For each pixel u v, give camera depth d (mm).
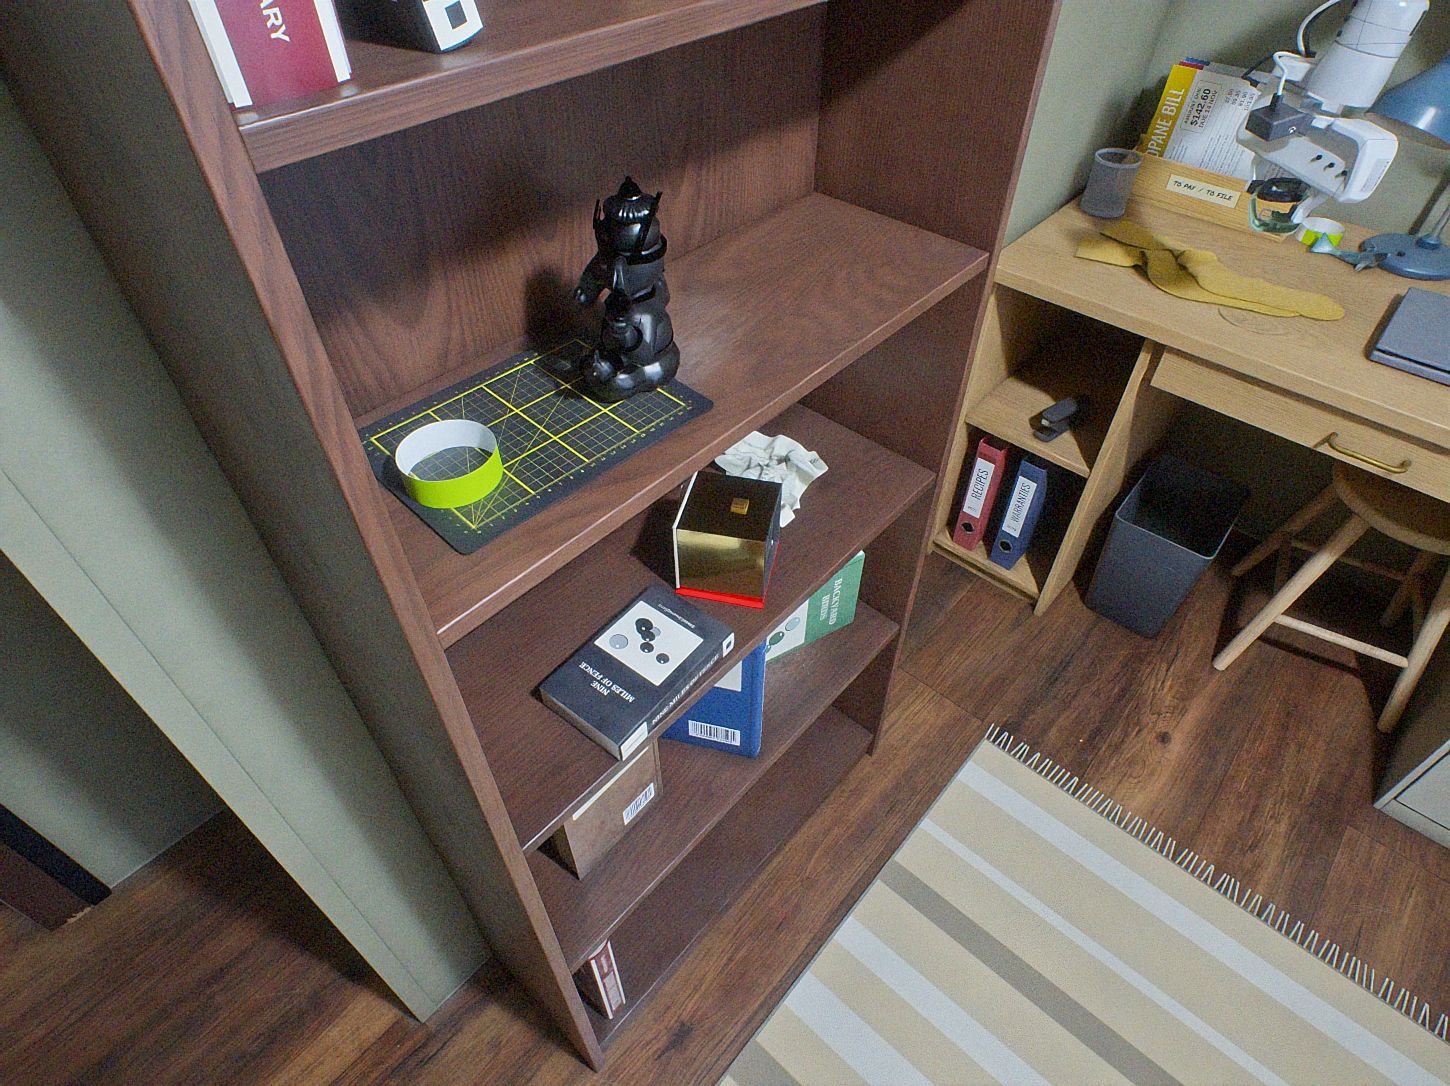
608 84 694
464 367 715
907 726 1642
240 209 311
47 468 528
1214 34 1549
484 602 530
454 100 357
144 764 1345
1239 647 1694
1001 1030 1261
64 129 393
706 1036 1258
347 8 388
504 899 847
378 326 641
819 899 1404
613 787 973
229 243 318
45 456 524
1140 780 1562
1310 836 1486
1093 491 1575
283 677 751
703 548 881
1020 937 1356
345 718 834
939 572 1935
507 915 906
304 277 580
